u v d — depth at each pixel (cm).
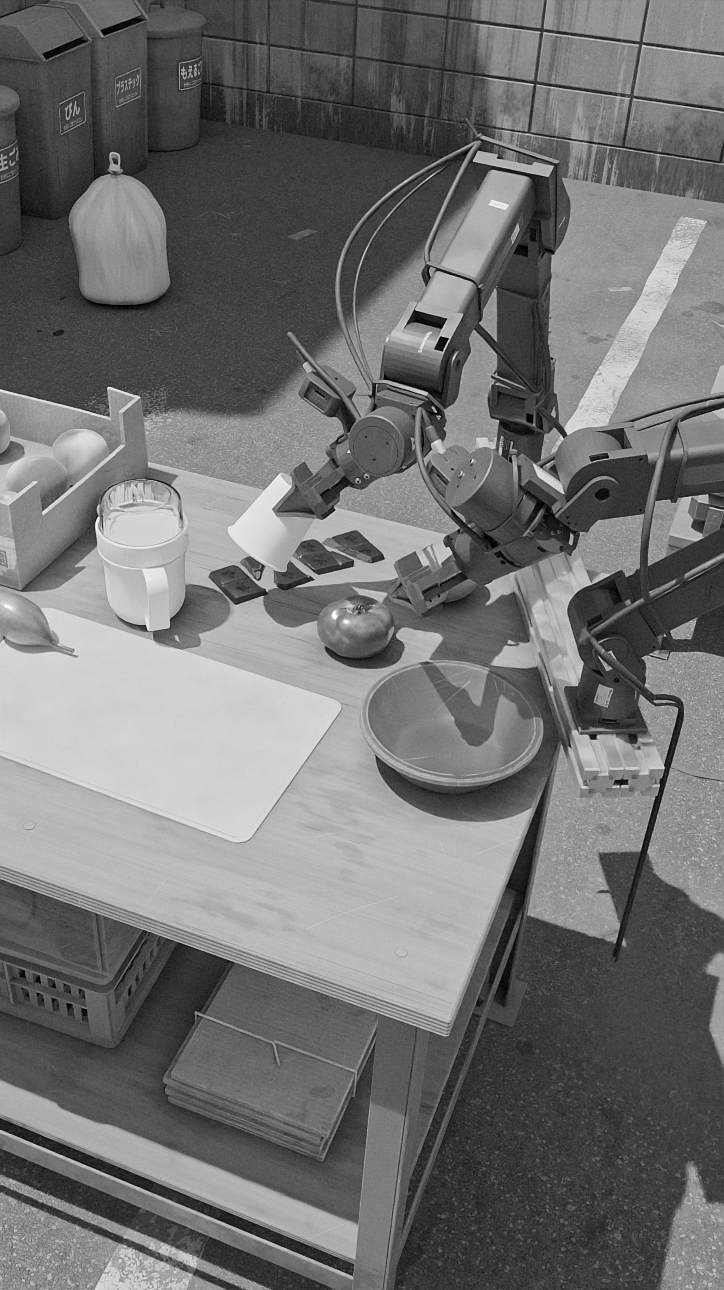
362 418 121.3
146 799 120.9
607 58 501.6
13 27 427.5
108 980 153.2
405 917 111.0
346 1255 142.4
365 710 124.4
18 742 126.4
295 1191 148.1
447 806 122.1
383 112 546.6
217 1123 154.5
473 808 122.1
